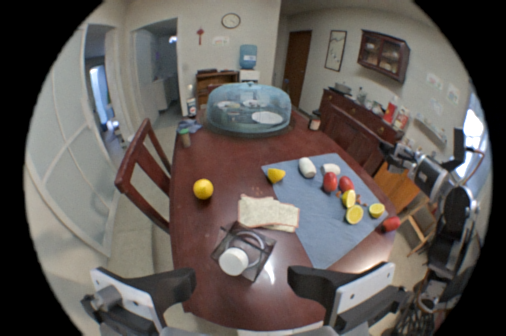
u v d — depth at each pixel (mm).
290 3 1404
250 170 558
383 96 1332
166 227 472
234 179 519
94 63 1097
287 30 2504
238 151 638
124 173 291
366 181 577
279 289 281
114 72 915
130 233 957
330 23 1419
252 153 635
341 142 849
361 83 1590
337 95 1718
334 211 451
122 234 923
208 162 572
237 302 252
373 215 418
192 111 841
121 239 887
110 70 849
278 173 484
